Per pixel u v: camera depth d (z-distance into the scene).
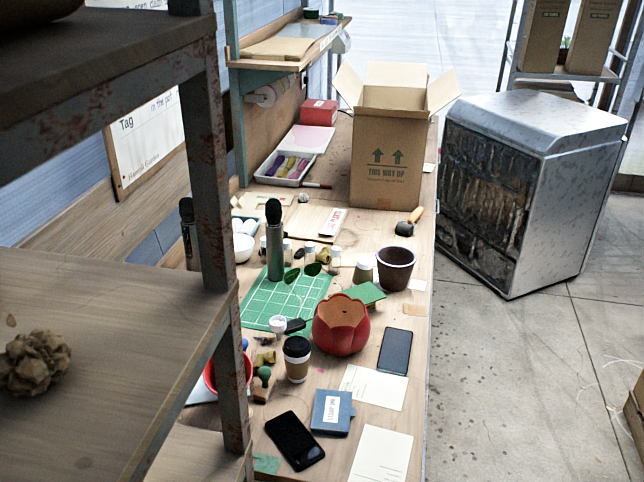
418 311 1.454
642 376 2.176
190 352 0.563
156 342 0.575
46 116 0.304
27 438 0.467
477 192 2.978
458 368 2.518
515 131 2.647
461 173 3.053
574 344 2.673
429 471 2.040
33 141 0.297
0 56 0.334
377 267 1.522
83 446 0.460
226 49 1.818
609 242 3.548
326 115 2.713
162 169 1.568
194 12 0.489
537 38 3.235
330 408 1.138
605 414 2.290
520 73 3.318
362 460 1.046
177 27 0.441
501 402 2.341
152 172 1.491
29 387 0.490
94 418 0.486
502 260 2.923
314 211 1.930
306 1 2.752
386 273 1.491
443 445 2.143
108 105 0.363
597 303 2.968
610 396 2.379
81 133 0.337
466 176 3.017
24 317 0.609
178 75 0.458
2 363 0.489
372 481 1.007
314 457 1.038
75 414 0.490
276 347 1.324
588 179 2.729
